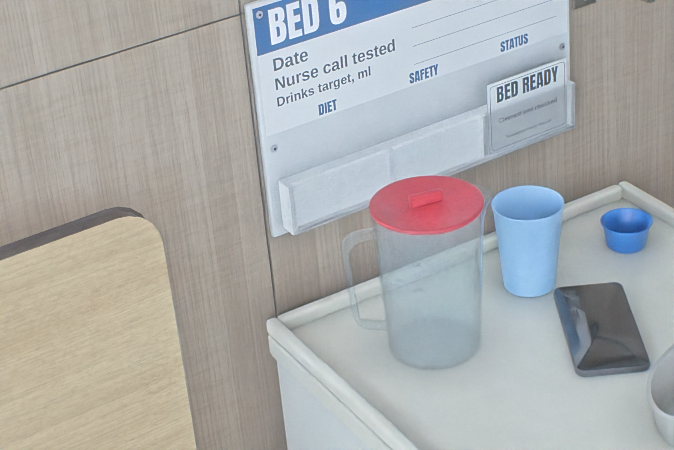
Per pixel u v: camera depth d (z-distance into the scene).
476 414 1.467
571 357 1.524
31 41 1.386
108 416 1.470
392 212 1.484
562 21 1.706
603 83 1.789
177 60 1.475
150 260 1.428
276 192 1.587
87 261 1.392
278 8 1.502
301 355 1.552
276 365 1.689
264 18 1.498
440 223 1.459
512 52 1.685
